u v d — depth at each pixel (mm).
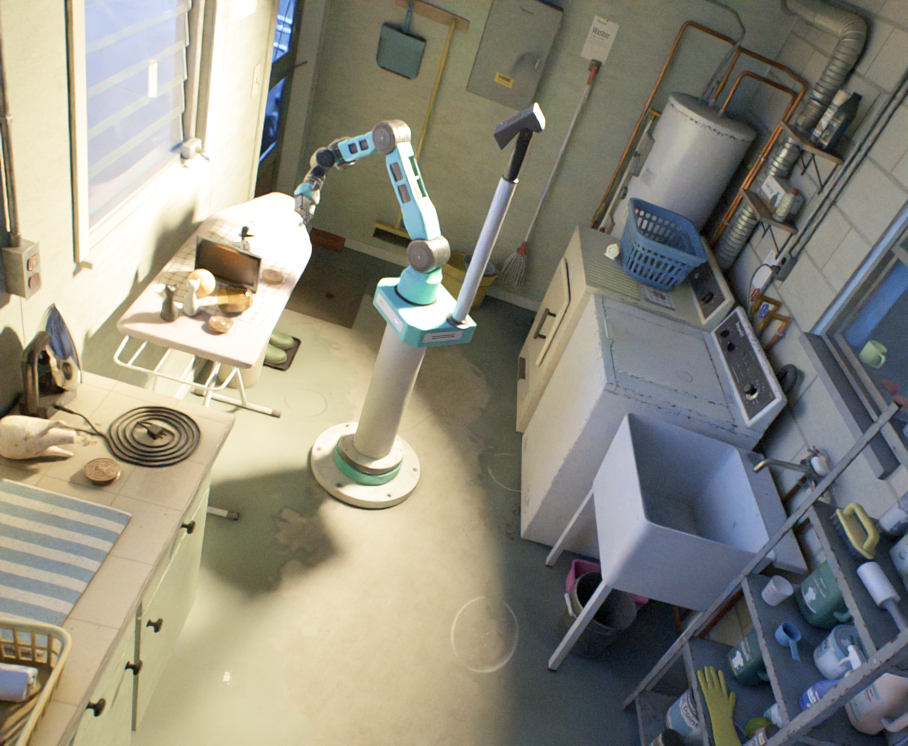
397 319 2421
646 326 2975
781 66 3500
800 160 3154
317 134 4065
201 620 2314
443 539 2940
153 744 1993
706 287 3319
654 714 2498
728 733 2089
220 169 2633
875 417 2277
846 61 2882
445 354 3969
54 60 1376
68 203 1593
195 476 1621
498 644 2647
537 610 2832
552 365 3354
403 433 3348
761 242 3287
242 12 2361
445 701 2401
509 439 3595
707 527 2620
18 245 1402
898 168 2466
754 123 3748
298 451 3025
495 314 4506
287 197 2804
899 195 2419
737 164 3572
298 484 2888
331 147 2400
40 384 1609
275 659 2302
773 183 3086
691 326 3191
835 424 2400
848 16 2911
